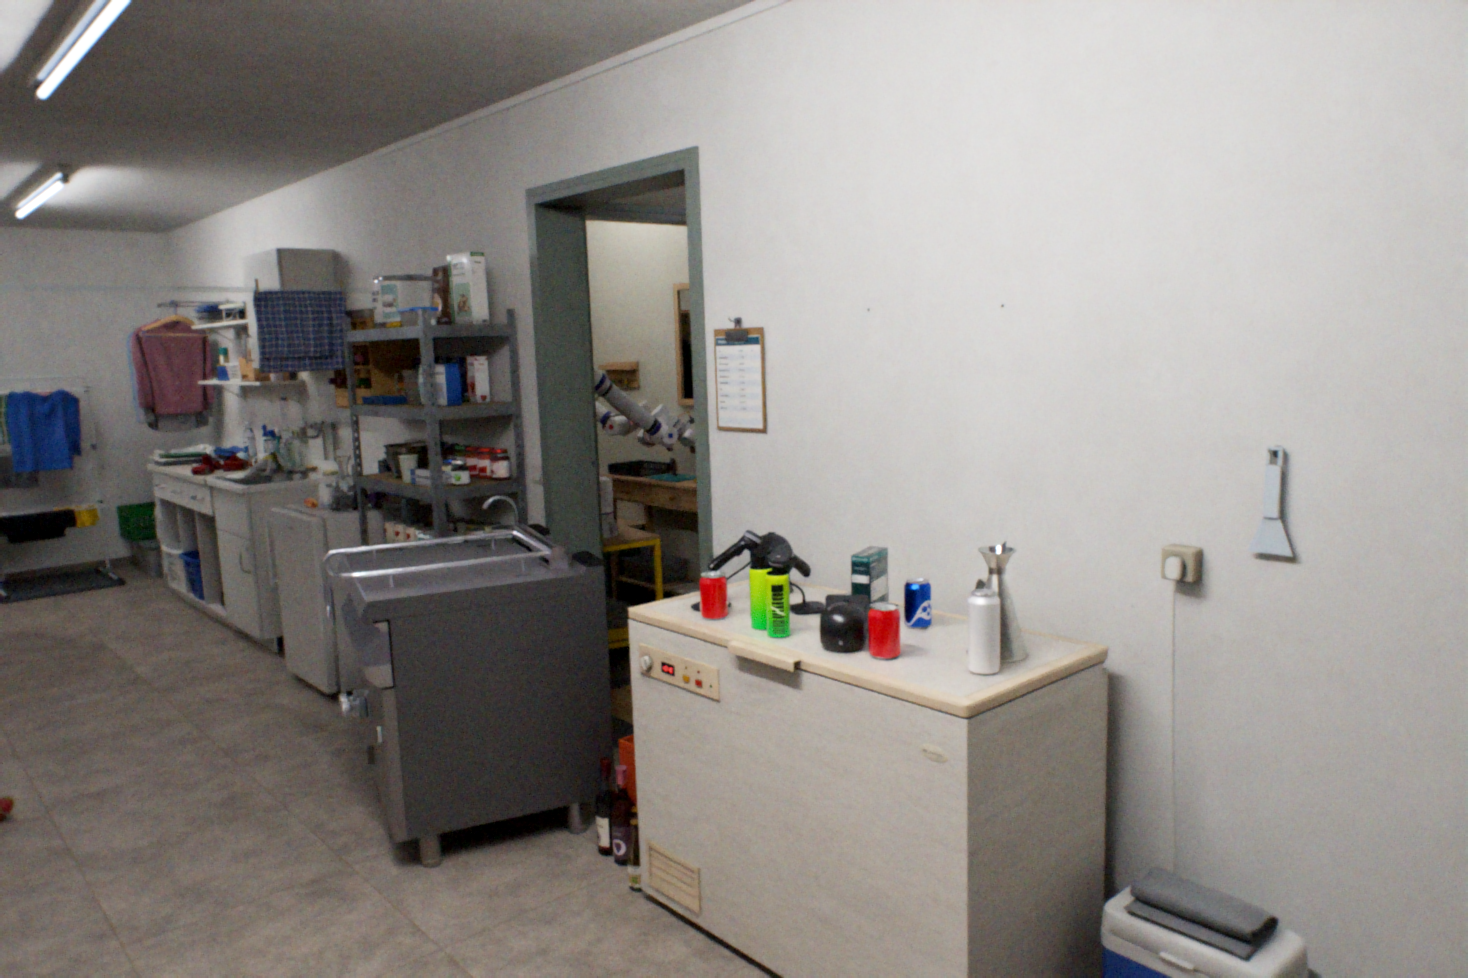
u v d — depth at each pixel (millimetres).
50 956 2791
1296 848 2172
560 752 3301
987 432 2620
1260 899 2242
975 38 2510
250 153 5038
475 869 3175
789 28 2956
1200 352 2196
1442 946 1990
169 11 2959
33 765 4128
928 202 2670
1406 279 1901
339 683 4775
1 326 7427
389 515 4844
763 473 3263
